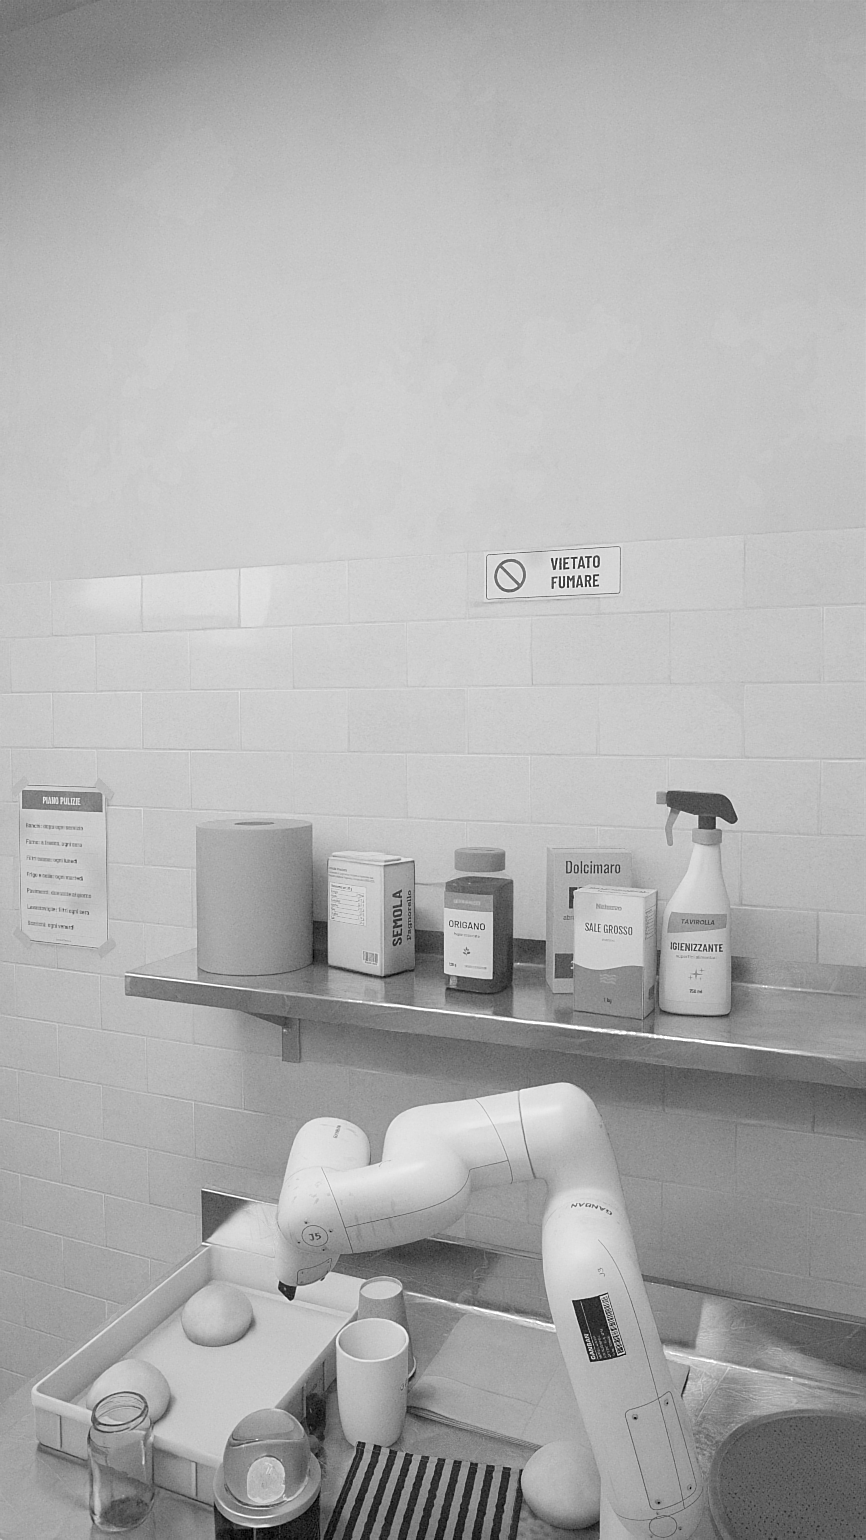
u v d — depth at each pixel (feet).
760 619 4.478
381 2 5.053
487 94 4.861
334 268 5.208
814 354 4.349
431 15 4.954
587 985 4.128
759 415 4.446
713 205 4.483
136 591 5.758
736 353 4.472
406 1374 4.107
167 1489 3.818
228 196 5.434
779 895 4.491
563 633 4.821
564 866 4.402
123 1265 5.984
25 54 5.936
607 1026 3.941
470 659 5.005
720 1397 4.364
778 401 4.413
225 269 5.457
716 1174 4.640
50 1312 6.221
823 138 4.298
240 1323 4.716
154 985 4.720
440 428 5.019
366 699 5.229
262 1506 3.365
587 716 4.792
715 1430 4.154
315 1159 2.971
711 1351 4.611
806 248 4.344
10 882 6.202
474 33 4.874
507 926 4.501
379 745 5.211
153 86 5.595
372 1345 4.285
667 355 4.587
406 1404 4.136
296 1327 4.833
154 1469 3.815
